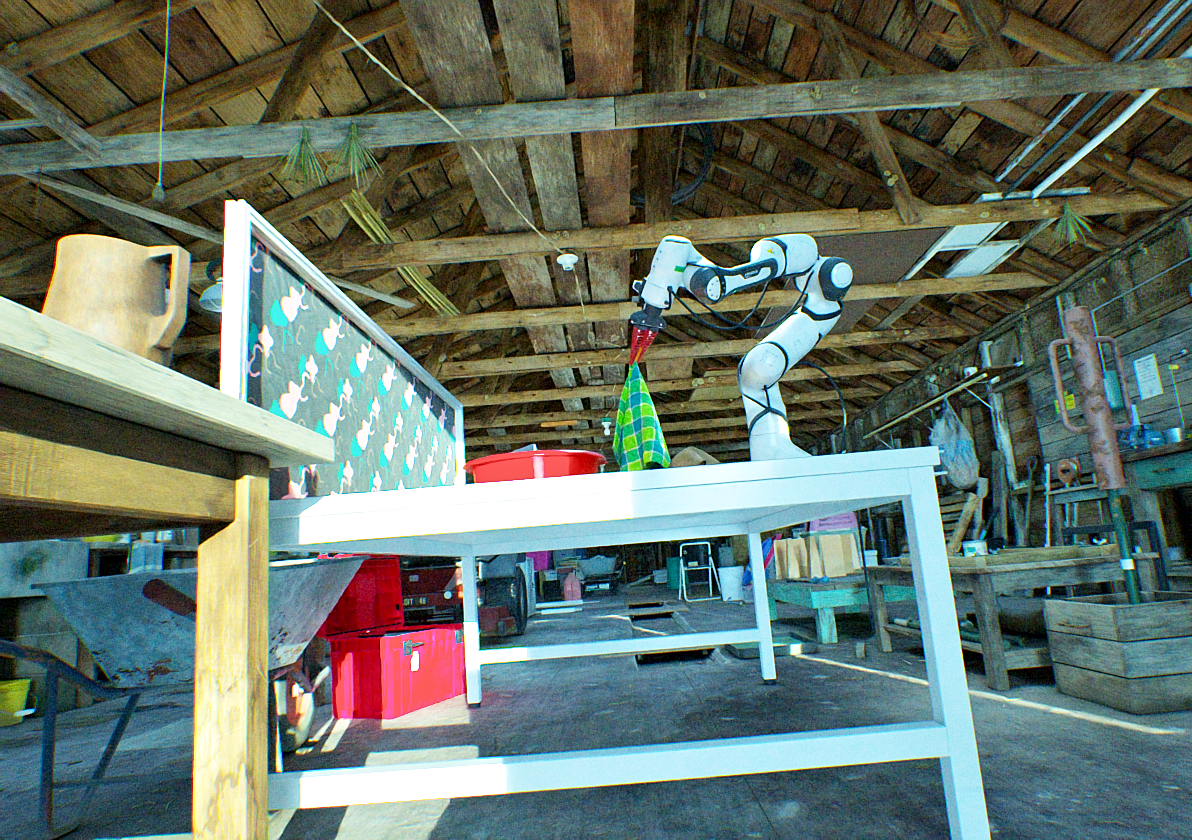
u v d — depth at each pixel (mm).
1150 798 1391
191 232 3817
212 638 966
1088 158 4197
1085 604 2186
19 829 1761
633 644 3012
